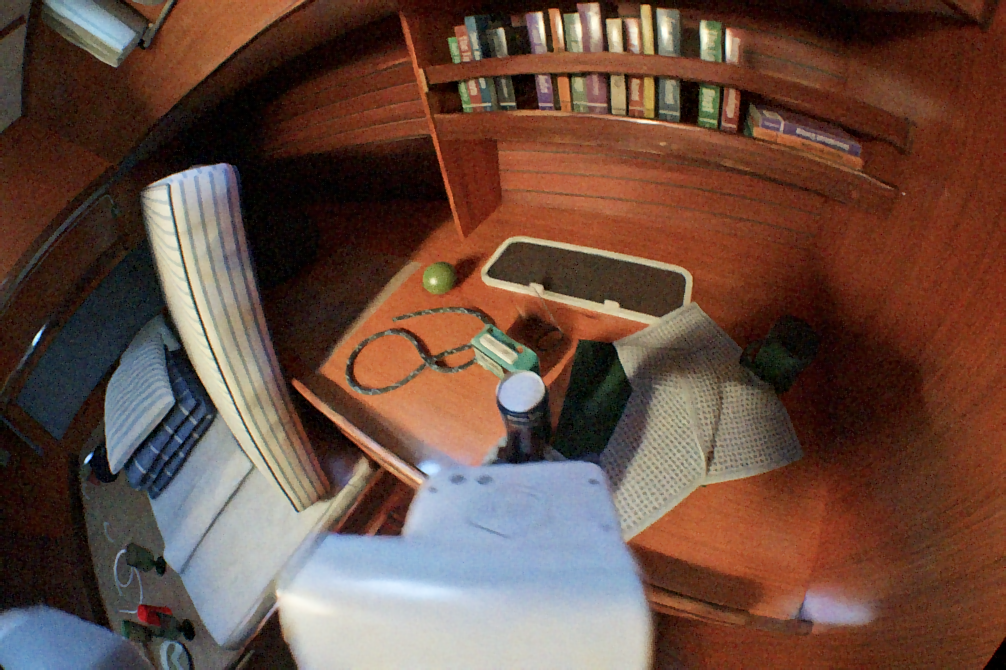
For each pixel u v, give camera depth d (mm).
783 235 606
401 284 735
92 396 1067
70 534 711
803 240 583
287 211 800
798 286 526
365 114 906
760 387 402
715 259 623
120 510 721
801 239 585
